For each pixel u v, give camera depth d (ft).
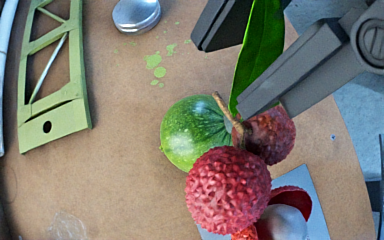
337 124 0.976
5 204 0.952
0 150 0.965
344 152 0.935
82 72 1.106
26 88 1.154
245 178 0.260
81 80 1.069
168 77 1.094
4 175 1.005
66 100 1.041
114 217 0.926
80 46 1.153
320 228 0.842
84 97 1.055
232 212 0.251
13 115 1.111
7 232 0.873
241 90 0.282
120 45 1.169
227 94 1.052
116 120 1.052
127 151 1.008
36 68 1.188
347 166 0.914
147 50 1.146
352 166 0.911
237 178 0.258
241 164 0.270
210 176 0.270
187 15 1.194
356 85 3.996
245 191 0.255
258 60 0.244
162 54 1.132
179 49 1.134
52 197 0.961
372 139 3.652
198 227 0.893
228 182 0.259
